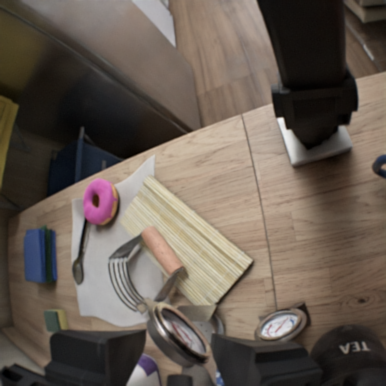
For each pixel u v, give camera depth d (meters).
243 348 0.095
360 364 0.125
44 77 0.708
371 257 0.223
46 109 0.893
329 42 0.105
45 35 0.536
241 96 1.380
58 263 0.544
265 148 0.322
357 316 0.214
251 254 0.303
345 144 0.249
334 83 0.134
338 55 0.111
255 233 0.306
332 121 0.168
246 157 0.334
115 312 0.406
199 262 0.329
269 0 0.090
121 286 0.409
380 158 0.183
